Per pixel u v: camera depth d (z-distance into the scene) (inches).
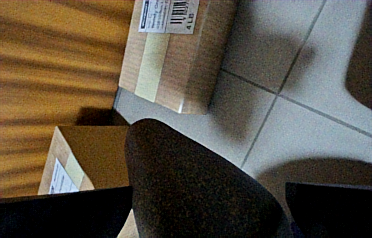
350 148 9.43
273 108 11.44
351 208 2.78
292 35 10.92
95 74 17.76
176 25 12.37
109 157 14.09
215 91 13.63
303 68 10.59
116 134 16.64
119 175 13.09
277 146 11.29
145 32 14.05
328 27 9.98
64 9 14.52
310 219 3.66
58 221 2.84
